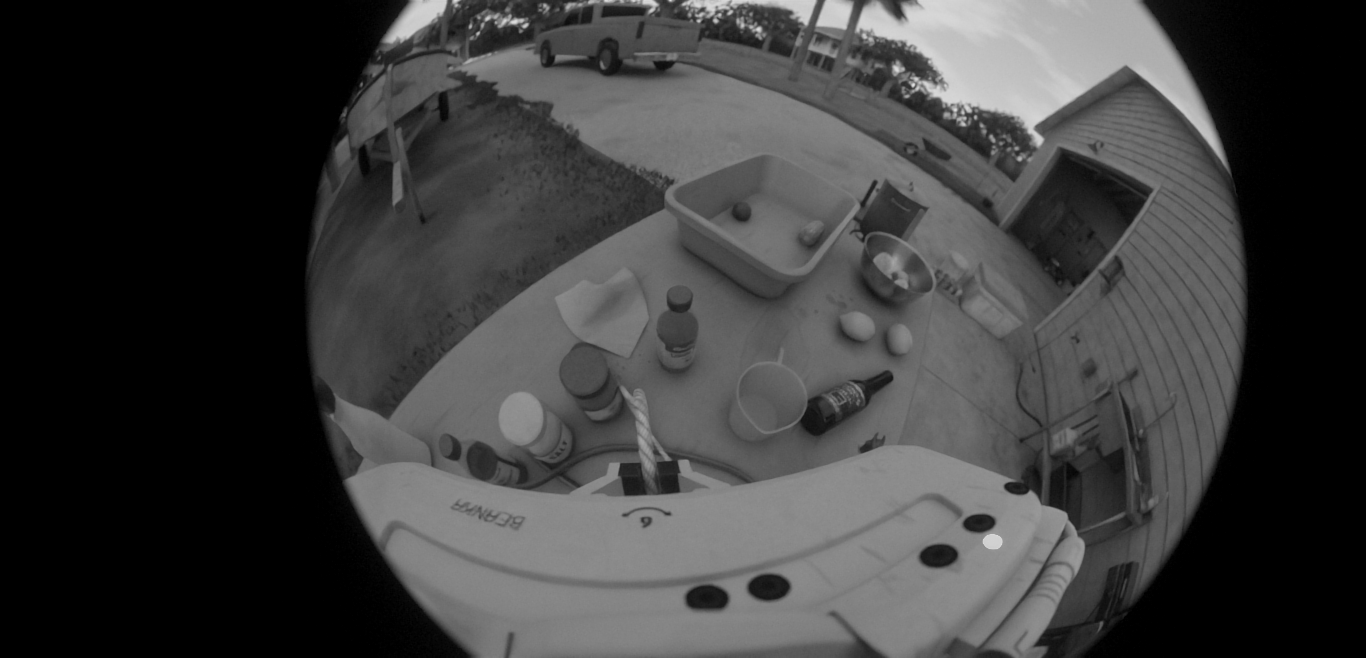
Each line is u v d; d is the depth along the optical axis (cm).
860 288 72.9
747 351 51.2
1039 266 490.7
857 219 255.7
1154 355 73.8
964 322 214.2
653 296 52.1
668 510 5.9
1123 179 156.6
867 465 8.5
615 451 32.8
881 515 5.5
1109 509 53.5
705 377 45.5
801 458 41.3
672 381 43.1
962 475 6.4
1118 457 61.2
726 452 38.7
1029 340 244.1
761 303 59.4
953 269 232.8
